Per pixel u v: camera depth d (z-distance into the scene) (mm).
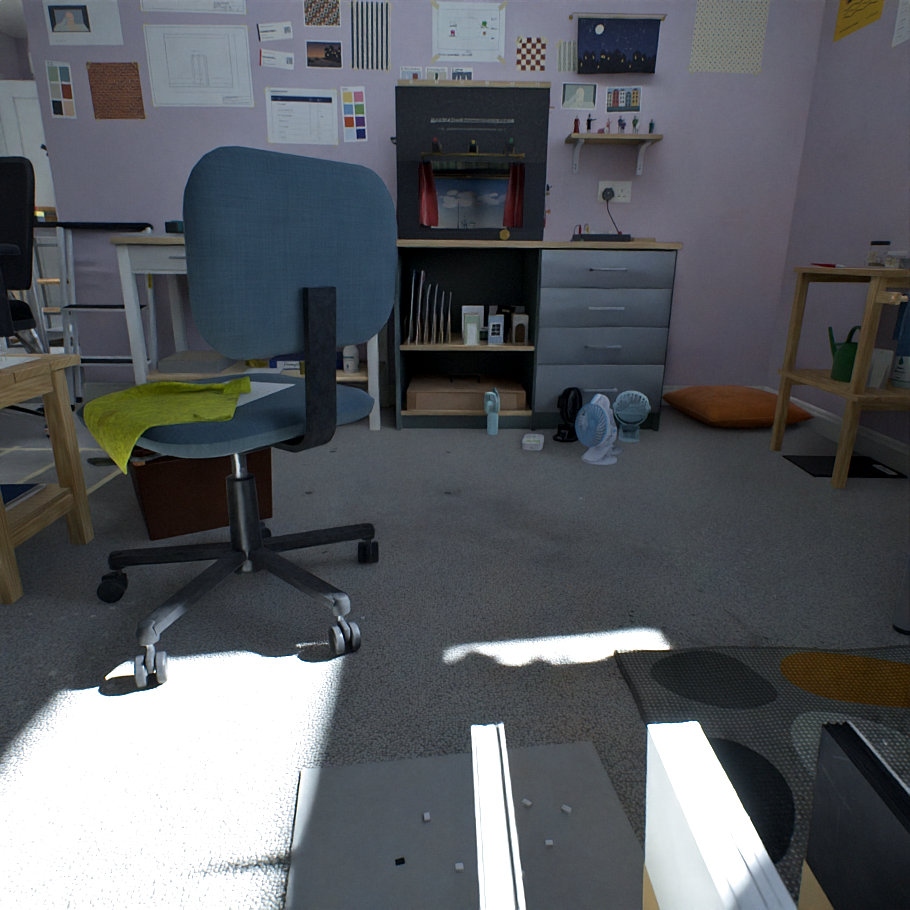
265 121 2701
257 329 930
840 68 2511
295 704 1022
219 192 833
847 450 1964
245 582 1398
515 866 246
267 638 1196
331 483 2003
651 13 2612
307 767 897
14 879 733
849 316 2450
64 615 1264
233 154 840
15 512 1376
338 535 1392
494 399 2509
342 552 1542
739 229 2872
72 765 896
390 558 1514
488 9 2595
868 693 1050
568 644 1186
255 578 1415
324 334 1013
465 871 745
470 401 2610
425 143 2351
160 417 1023
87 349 2971
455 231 2445
